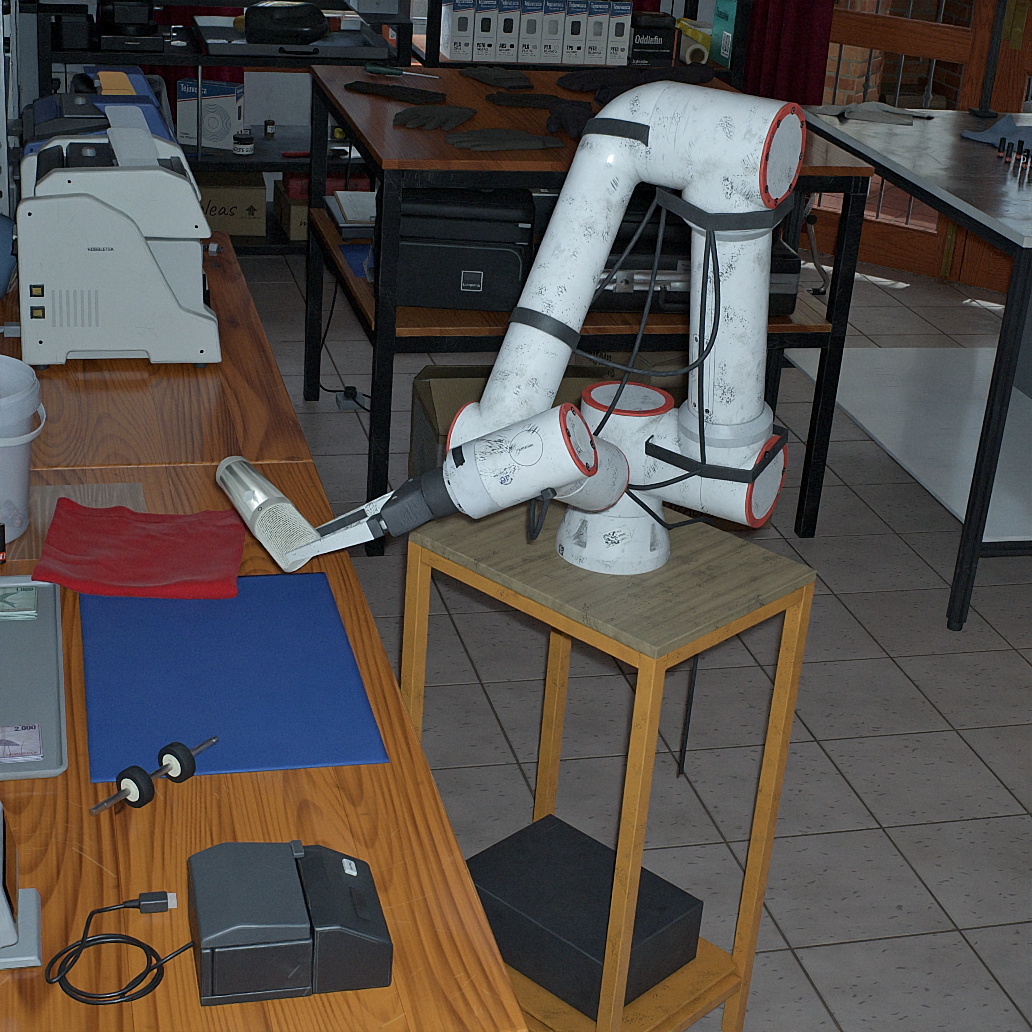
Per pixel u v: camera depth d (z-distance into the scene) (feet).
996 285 21.056
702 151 6.251
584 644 12.221
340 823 5.606
